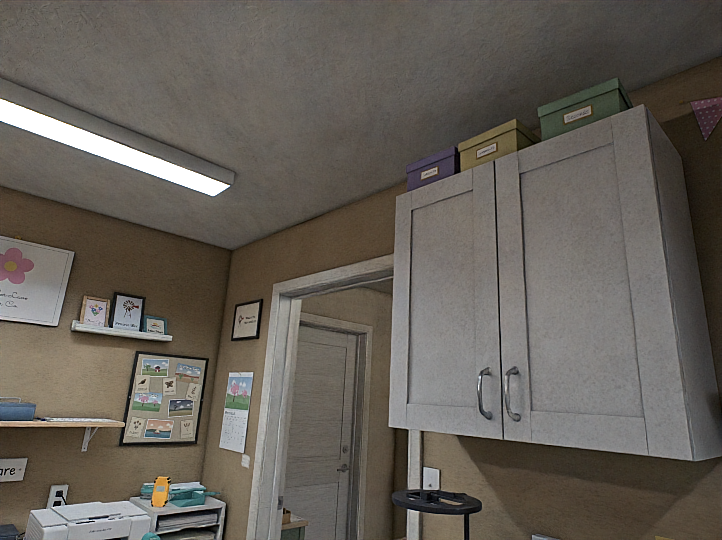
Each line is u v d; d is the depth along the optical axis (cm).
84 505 220.8
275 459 236.3
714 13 109.6
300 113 157.3
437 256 138.2
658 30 115.3
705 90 123.1
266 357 248.8
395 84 140.3
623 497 115.9
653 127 105.3
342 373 378.2
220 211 247.0
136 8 117.4
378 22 117.6
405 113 154.2
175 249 286.4
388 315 412.3
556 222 112.7
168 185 218.8
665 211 99.7
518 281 115.8
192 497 248.8
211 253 302.8
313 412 351.2
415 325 138.4
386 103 149.5
